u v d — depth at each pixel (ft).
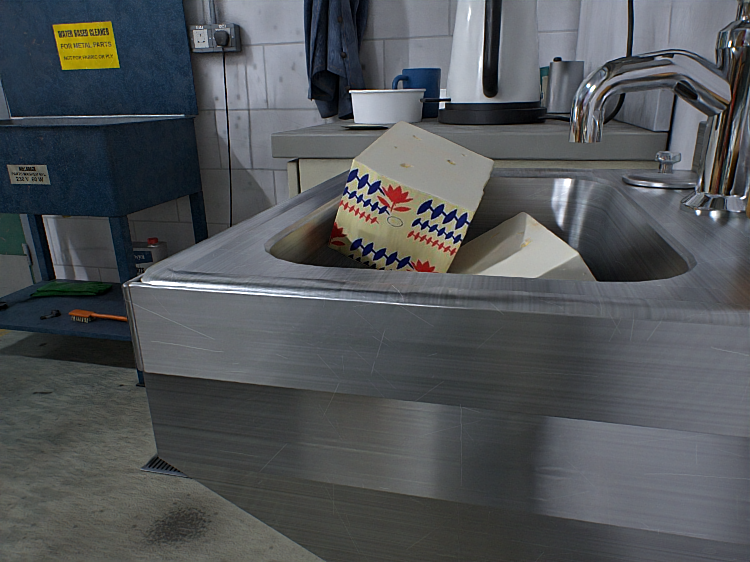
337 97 6.333
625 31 3.201
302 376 0.799
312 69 5.838
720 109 1.098
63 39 6.837
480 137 2.320
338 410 0.812
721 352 0.647
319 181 2.570
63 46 6.871
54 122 7.246
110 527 4.188
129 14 6.525
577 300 0.690
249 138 6.914
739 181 1.115
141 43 6.620
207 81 6.798
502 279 0.788
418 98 3.163
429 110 3.605
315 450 0.846
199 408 0.874
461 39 2.811
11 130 5.510
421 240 1.254
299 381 0.803
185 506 4.386
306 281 0.781
